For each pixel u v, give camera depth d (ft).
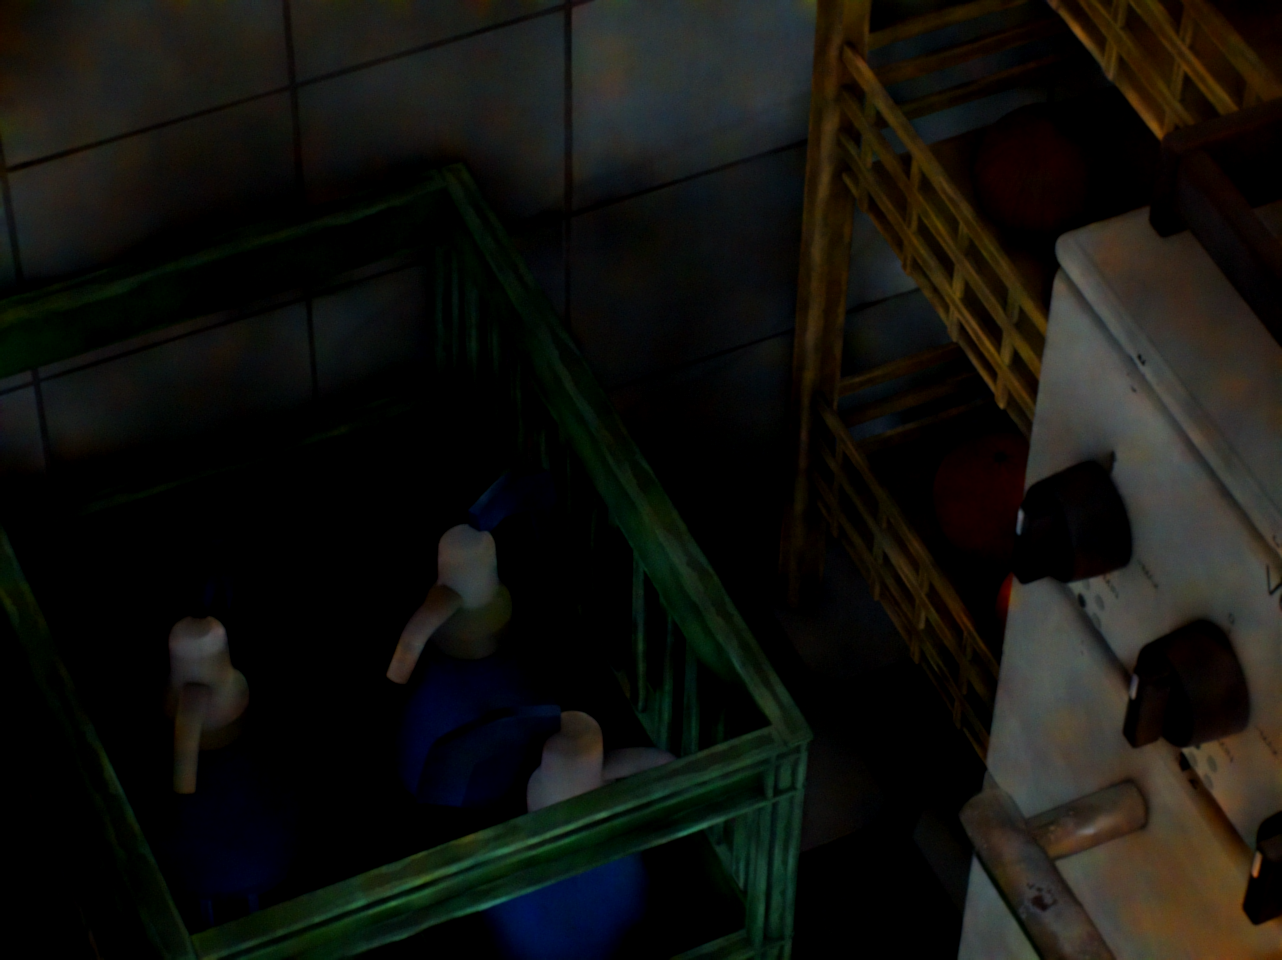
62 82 5.785
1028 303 5.726
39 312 5.992
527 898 5.828
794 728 5.452
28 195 5.925
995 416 7.514
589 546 6.082
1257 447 3.736
